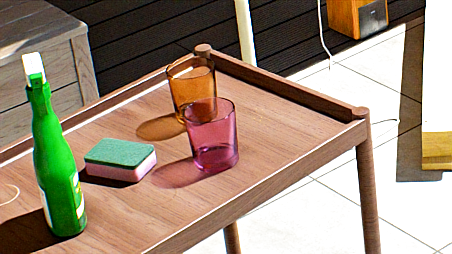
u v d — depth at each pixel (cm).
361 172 207.4
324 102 209.8
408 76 368.6
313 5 416.7
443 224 301.9
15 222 186.5
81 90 314.5
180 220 184.3
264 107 212.5
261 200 189.4
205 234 182.3
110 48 398.0
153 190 191.9
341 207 311.1
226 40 397.5
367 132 204.0
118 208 188.1
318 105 211.1
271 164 196.4
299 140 202.2
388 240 297.6
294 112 210.3
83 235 182.4
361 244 296.9
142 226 183.6
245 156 199.0
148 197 190.3
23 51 298.5
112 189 192.9
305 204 313.2
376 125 345.0
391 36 392.3
